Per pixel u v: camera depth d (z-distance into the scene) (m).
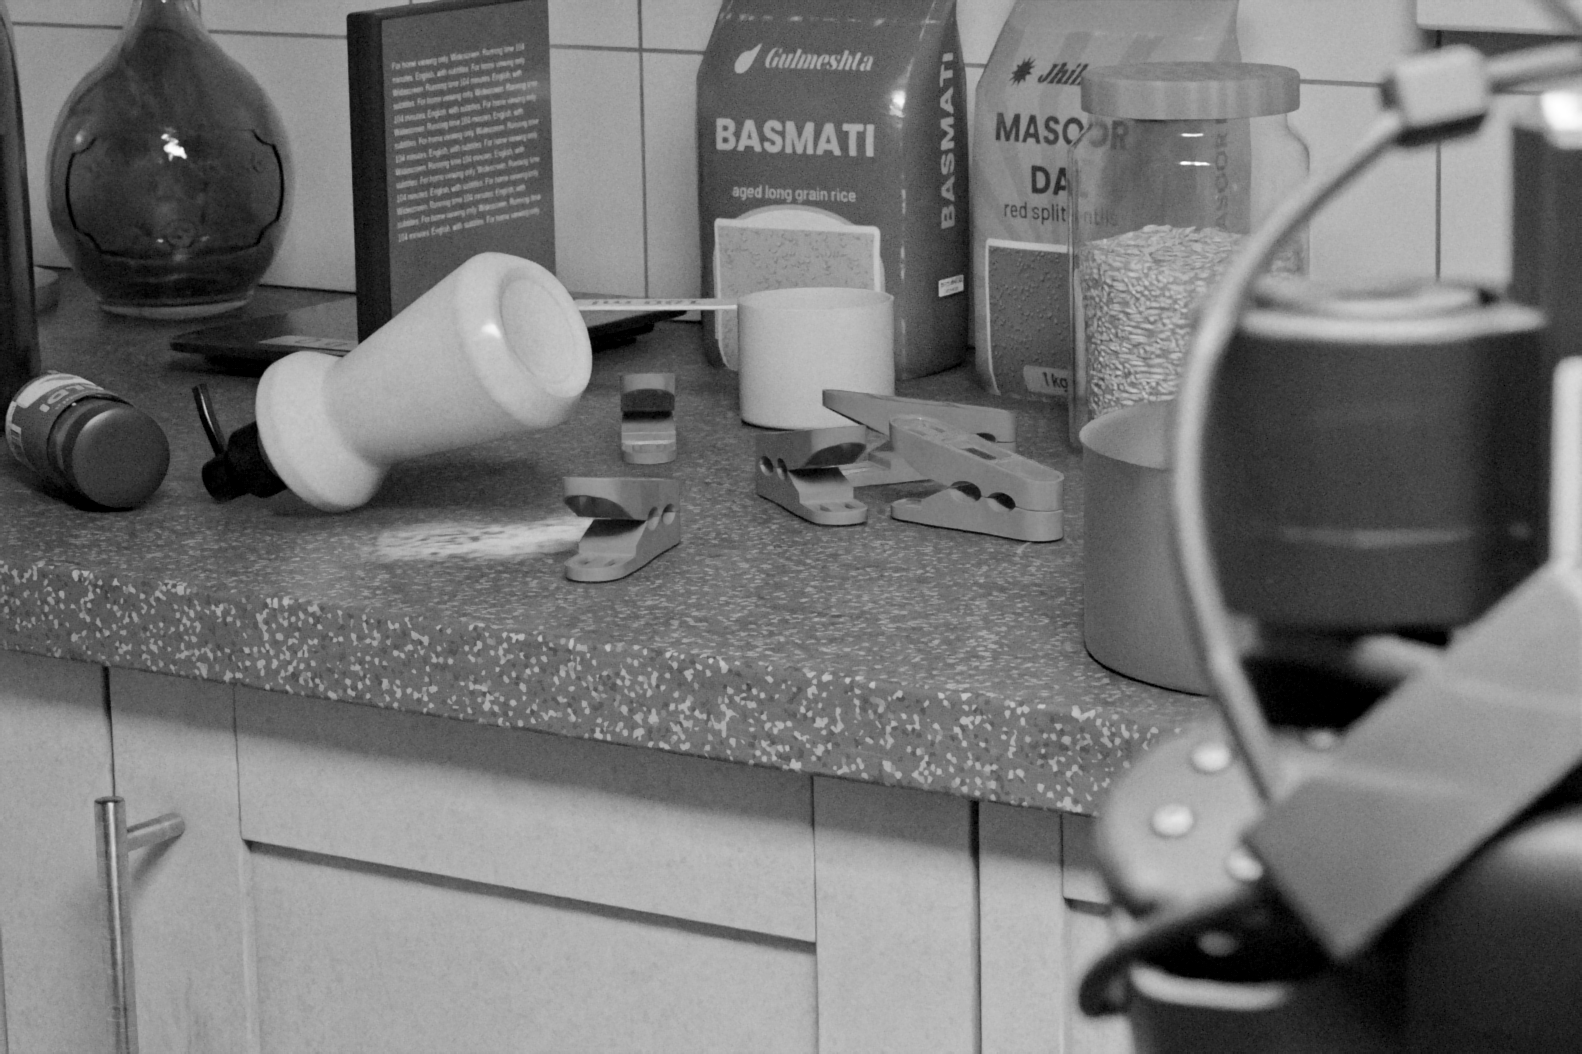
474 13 2.004
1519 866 0.489
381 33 1.946
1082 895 1.508
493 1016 1.675
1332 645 0.530
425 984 1.692
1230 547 0.532
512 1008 1.669
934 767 1.502
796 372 1.977
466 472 1.900
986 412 1.870
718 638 1.577
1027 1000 1.528
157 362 2.208
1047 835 1.511
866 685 1.512
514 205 2.044
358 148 1.954
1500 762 0.491
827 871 1.567
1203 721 0.540
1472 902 0.490
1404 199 2.057
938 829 1.537
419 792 1.669
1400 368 0.518
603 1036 1.646
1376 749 0.496
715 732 1.552
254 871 1.732
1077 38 2.034
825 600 1.636
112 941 1.716
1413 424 0.519
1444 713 0.495
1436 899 0.492
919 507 1.780
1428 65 0.539
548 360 1.752
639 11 2.285
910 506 1.784
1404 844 0.492
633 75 2.294
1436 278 0.554
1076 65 2.023
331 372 1.786
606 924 1.636
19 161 2.009
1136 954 0.508
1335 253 2.082
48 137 2.537
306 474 1.783
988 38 2.169
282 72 2.429
